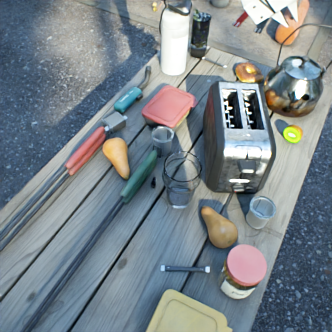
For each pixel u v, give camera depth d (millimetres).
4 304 663
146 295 683
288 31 2472
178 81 1110
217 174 766
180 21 966
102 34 2583
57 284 649
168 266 716
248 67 1133
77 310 661
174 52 1054
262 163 727
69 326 644
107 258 728
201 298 684
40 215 786
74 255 730
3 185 1702
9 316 649
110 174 867
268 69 1169
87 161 890
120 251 742
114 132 954
